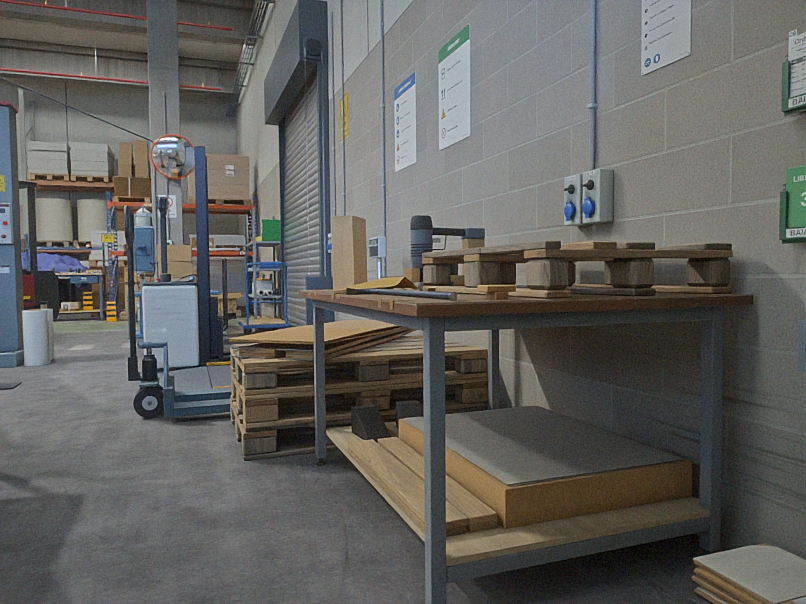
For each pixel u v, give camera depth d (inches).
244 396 104.55
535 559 58.51
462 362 118.67
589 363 92.00
